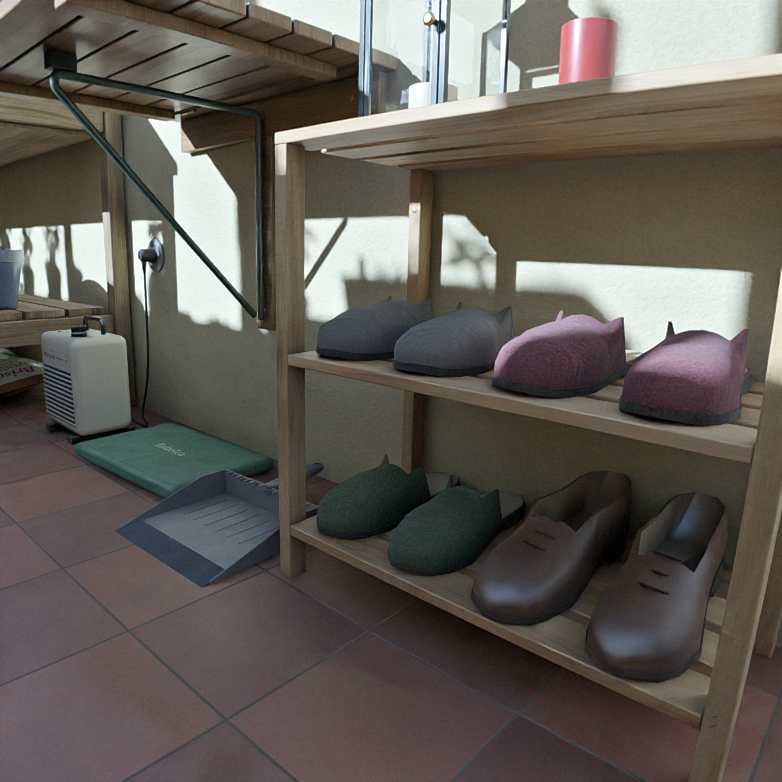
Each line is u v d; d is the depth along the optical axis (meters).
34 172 1.978
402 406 1.021
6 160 1.892
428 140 0.659
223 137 1.210
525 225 0.822
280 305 0.742
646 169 0.705
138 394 1.674
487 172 0.848
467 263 0.894
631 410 0.486
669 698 0.488
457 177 0.883
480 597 0.604
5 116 1.322
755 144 0.595
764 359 0.652
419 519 0.710
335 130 0.639
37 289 2.101
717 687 0.456
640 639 0.511
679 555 0.666
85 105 1.091
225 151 1.246
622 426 0.479
